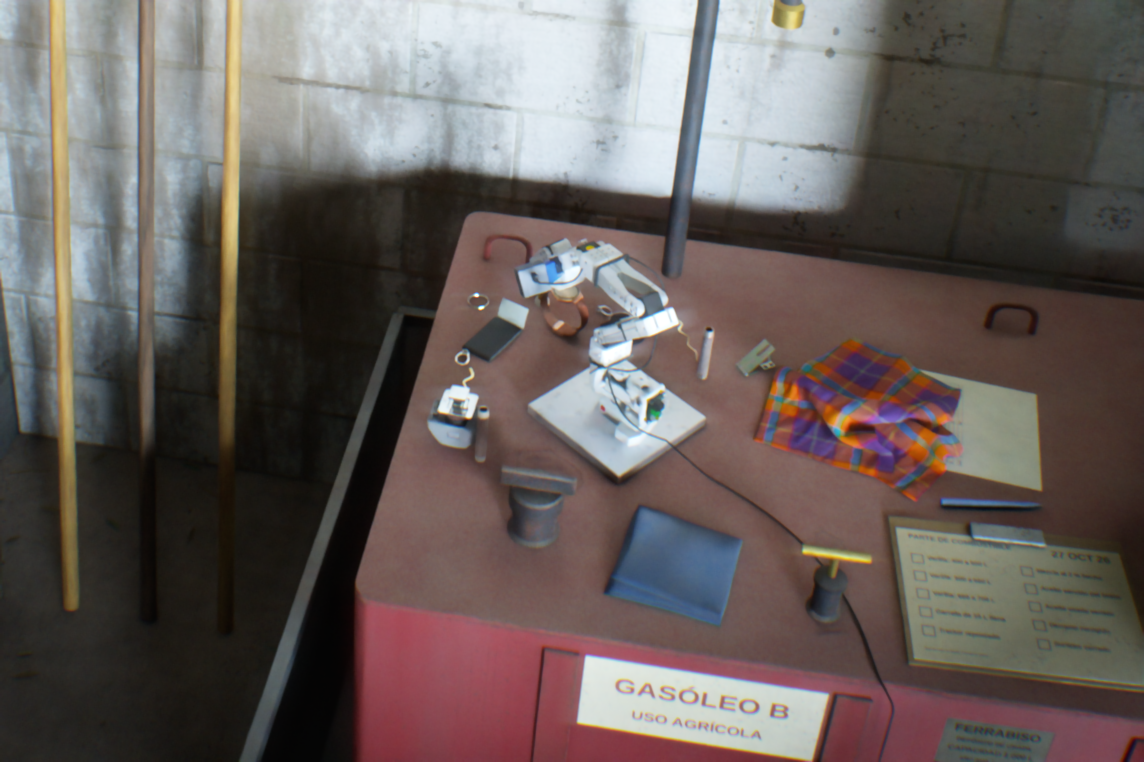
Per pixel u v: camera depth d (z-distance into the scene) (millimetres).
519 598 1877
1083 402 2261
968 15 2501
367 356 3034
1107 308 2471
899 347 2354
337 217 2888
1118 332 2416
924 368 2313
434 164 2799
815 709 1829
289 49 2735
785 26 2236
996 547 1986
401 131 2778
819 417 2196
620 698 1873
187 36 2756
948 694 1785
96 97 2850
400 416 3011
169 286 3031
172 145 2873
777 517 2022
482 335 2312
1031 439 2182
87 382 3187
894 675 1801
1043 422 2217
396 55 2705
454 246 2876
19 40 2818
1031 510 2056
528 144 2748
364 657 1915
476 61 2685
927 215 2685
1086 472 2128
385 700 1944
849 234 2728
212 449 3219
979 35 2514
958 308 2451
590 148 2731
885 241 2723
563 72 2668
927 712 1804
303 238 2923
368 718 1966
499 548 1947
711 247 2563
